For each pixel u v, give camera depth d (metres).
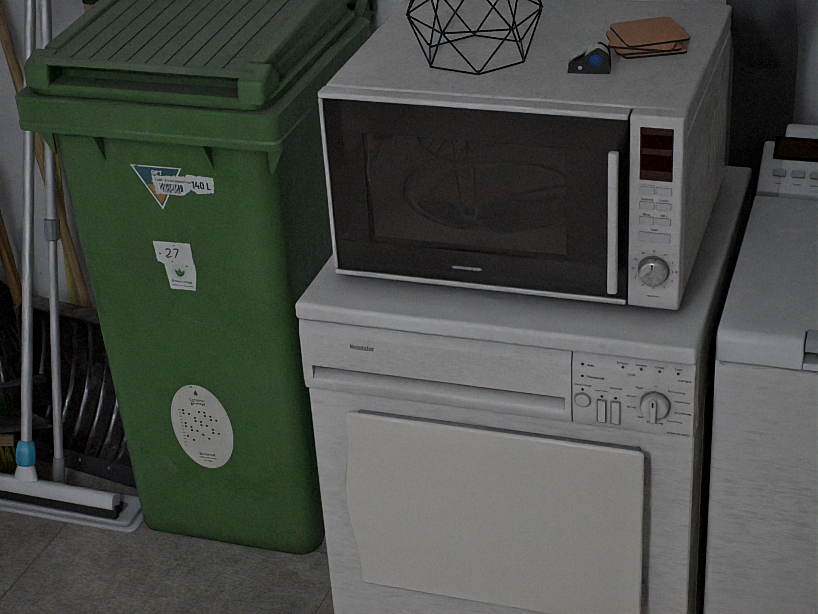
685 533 2.312
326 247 2.963
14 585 3.101
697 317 2.202
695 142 2.169
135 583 3.085
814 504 2.262
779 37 2.576
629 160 2.112
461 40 2.337
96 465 3.411
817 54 2.737
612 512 2.290
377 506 2.428
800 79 2.770
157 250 2.810
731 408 2.223
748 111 2.712
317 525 3.112
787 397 2.185
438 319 2.241
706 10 2.386
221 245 2.759
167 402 3.008
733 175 2.586
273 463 3.006
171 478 3.116
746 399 2.208
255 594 3.035
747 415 2.221
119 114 2.637
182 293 2.850
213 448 3.034
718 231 2.420
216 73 2.573
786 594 2.360
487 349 2.243
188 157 2.680
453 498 2.372
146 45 2.685
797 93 2.785
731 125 2.767
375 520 2.444
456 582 2.457
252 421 2.965
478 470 2.329
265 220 2.706
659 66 2.202
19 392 3.433
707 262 2.338
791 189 2.509
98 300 2.928
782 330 2.157
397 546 2.458
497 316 2.237
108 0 2.855
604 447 2.240
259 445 2.992
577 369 2.209
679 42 2.250
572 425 2.278
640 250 2.161
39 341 3.524
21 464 3.265
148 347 2.948
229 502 3.100
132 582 3.088
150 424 3.054
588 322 2.208
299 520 3.071
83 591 3.073
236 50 2.638
